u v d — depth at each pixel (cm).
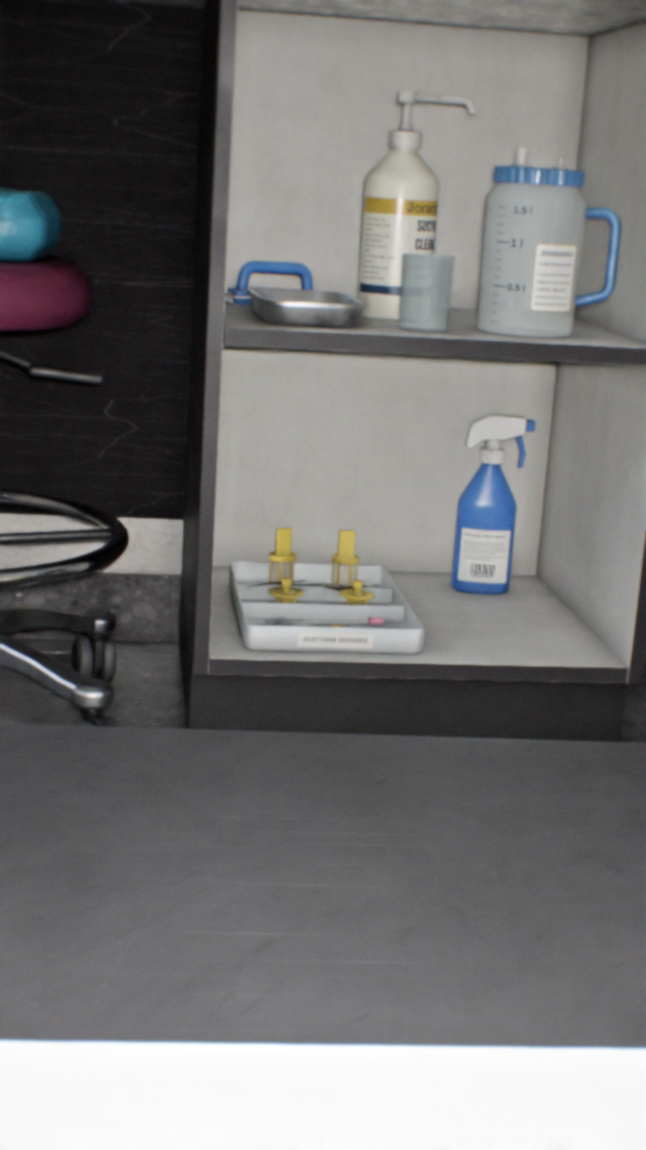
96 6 201.3
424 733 189.0
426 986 85.1
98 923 89.9
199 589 175.8
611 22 190.1
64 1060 35.0
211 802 108.2
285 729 186.7
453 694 188.2
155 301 211.9
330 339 170.4
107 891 93.9
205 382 169.8
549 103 209.5
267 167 207.2
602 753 122.5
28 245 162.7
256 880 96.6
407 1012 82.3
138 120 205.6
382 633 182.9
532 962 88.5
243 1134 32.8
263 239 209.6
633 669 184.7
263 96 204.8
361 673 181.0
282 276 211.1
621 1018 83.1
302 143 206.9
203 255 181.8
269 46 203.2
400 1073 35.4
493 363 217.8
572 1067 36.0
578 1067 36.1
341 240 210.8
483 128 209.3
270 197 208.2
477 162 210.3
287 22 202.7
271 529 220.1
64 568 166.5
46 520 218.0
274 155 206.9
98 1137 32.3
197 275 196.3
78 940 87.8
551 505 220.1
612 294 195.1
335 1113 33.7
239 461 217.1
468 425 219.7
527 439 221.2
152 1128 32.8
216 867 98.1
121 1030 78.9
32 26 201.0
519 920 93.5
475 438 209.8
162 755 116.3
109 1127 32.7
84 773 111.9
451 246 212.8
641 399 183.0
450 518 222.9
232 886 95.6
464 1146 32.8
